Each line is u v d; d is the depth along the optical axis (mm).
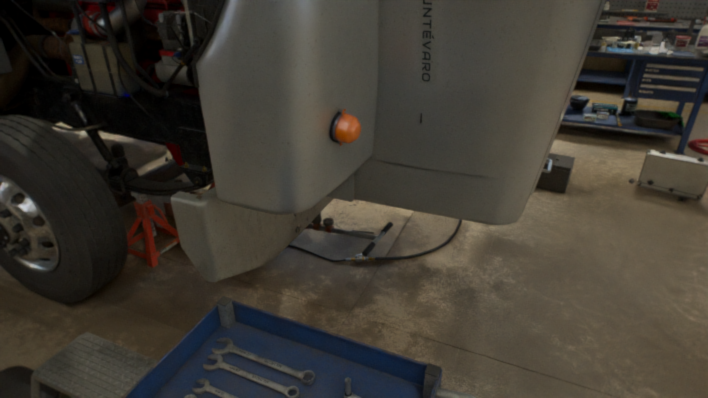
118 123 2765
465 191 1839
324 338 1308
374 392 1216
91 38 2482
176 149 3008
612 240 3224
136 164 4358
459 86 1580
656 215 3512
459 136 1697
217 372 1275
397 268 2960
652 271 2923
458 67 1540
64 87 2797
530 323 2532
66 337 2461
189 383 1244
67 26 2739
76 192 2207
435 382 1140
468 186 1821
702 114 5503
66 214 2189
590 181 4008
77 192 2212
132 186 2914
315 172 1467
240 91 1326
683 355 2337
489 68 1507
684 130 4415
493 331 2481
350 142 1477
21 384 2200
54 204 2174
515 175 1724
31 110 3027
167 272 2937
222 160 1482
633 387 2171
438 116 1679
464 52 1503
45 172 2142
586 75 6364
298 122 1334
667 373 2241
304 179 1446
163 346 2402
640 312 2604
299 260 3039
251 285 2821
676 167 3585
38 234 2334
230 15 1232
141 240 3252
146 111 2398
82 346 1748
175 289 2793
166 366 1233
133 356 1704
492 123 1624
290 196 1459
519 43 1429
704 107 5728
